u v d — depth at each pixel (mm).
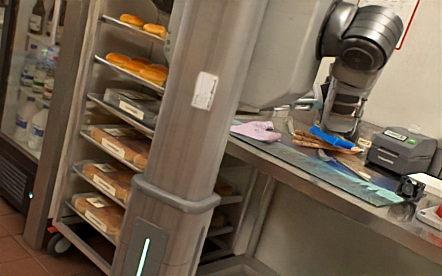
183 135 920
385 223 1213
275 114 2258
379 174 1613
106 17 1975
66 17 2111
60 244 2289
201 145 908
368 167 1682
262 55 945
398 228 1193
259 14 879
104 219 2077
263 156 1465
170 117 927
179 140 925
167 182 949
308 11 898
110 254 2448
